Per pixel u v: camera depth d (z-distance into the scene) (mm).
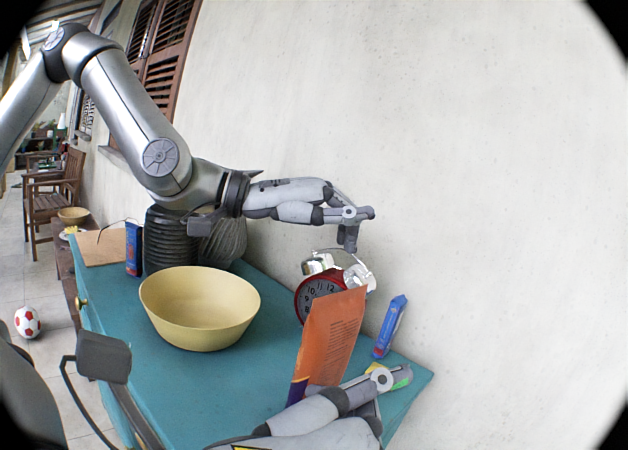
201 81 953
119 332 424
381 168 569
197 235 333
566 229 365
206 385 382
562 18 298
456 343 497
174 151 308
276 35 711
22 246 1968
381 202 576
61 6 2475
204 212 402
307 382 299
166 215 523
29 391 78
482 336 465
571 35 298
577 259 354
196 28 983
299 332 559
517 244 422
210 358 438
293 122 698
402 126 533
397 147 544
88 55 281
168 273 527
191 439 288
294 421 161
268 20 727
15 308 1287
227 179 392
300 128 686
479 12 397
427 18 464
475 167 457
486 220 454
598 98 295
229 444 141
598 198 323
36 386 87
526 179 403
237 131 833
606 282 318
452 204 490
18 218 2431
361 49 564
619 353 290
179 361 411
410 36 493
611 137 293
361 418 176
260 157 778
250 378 418
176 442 276
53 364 1091
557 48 323
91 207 2393
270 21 722
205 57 936
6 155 288
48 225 2529
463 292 487
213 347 431
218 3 885
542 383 387
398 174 549
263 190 397
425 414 538
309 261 523
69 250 1378
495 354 449
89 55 282
